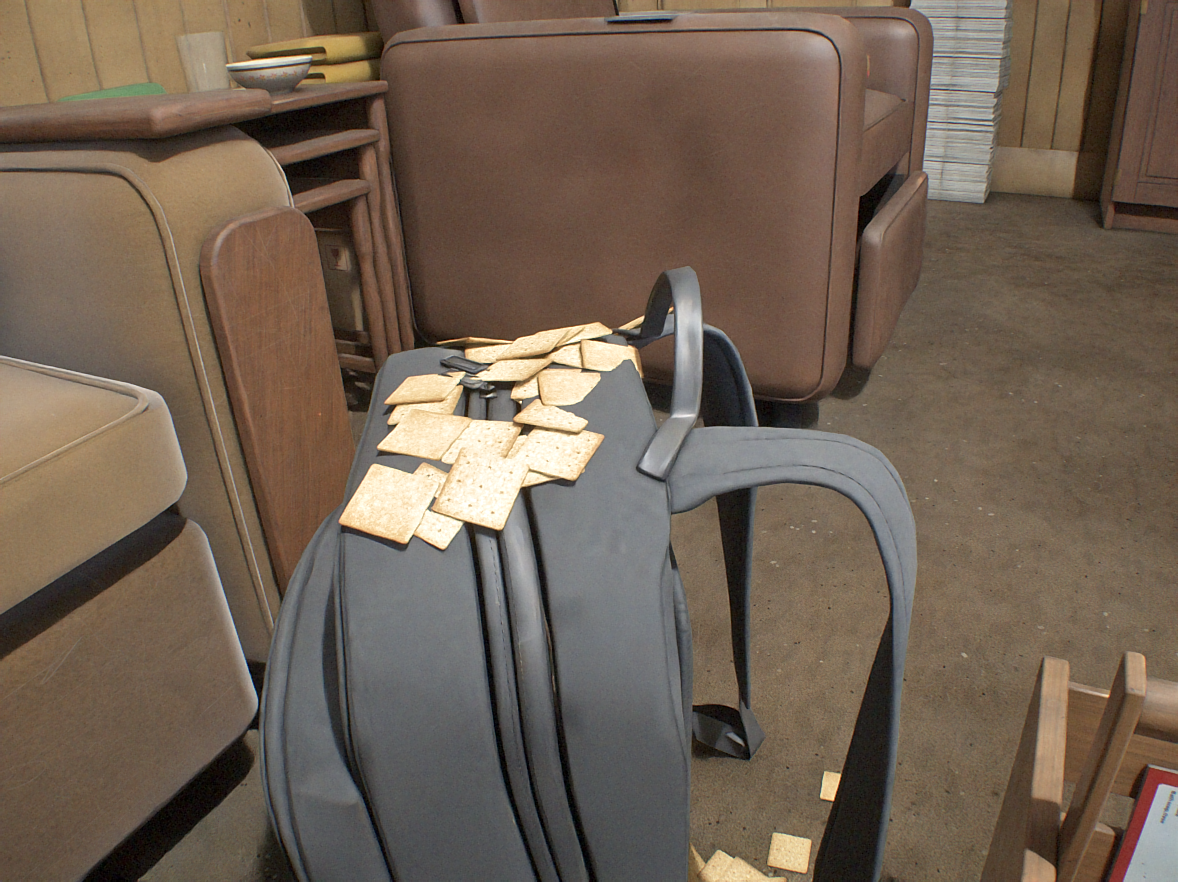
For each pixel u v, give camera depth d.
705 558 1.058
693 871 0.669
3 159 0.612
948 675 0.852
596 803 0.374
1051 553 1.023
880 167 1.347
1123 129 2.230
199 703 0.638
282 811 0.383
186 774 0.636
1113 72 2.535
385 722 0.349
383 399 0.453
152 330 0.581
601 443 0.384
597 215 1.280
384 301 1.358
